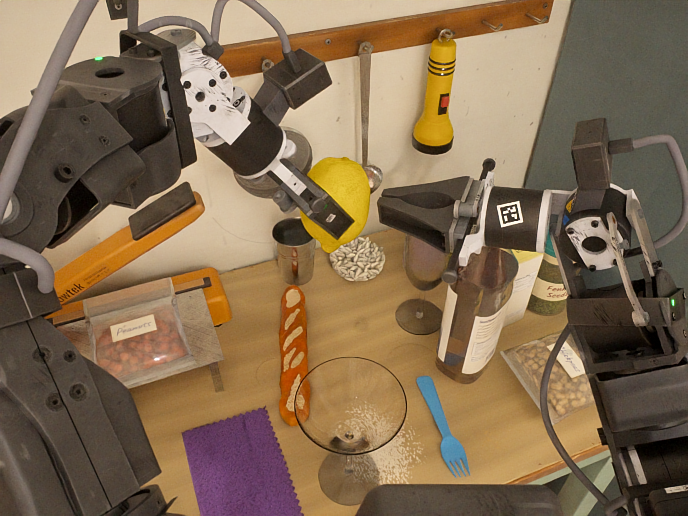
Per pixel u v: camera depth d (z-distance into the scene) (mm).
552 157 1044
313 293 963
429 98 878
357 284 978
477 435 780
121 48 411
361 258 989
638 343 489
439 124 898
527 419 798
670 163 813
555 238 530
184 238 935
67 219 332
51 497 257
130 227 769
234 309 937
